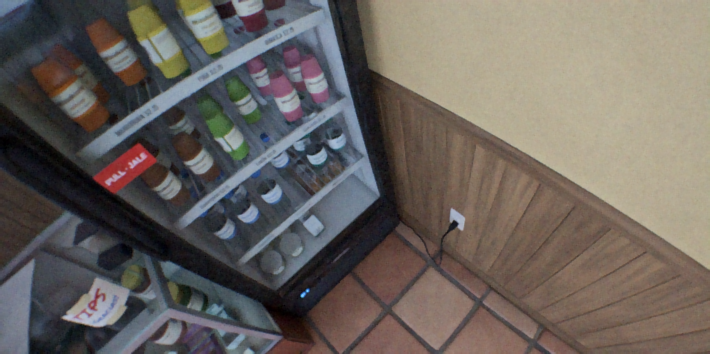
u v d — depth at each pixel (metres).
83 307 0.289
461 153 0.768
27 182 0.214
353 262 1.286
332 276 1.202
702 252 0.404
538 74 0.455
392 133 0.983
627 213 0.491
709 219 0.364
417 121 0.820
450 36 0.534
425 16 0.541
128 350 0.361
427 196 1.125
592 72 0.383
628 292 0.617
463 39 0.517
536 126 0.531
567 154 0.518
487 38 0.479
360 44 0.638
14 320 0.333
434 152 0.866
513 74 0.492
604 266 0.629
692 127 0.316
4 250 0.820
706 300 0.445
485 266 1.180
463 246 1.205
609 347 0.864
